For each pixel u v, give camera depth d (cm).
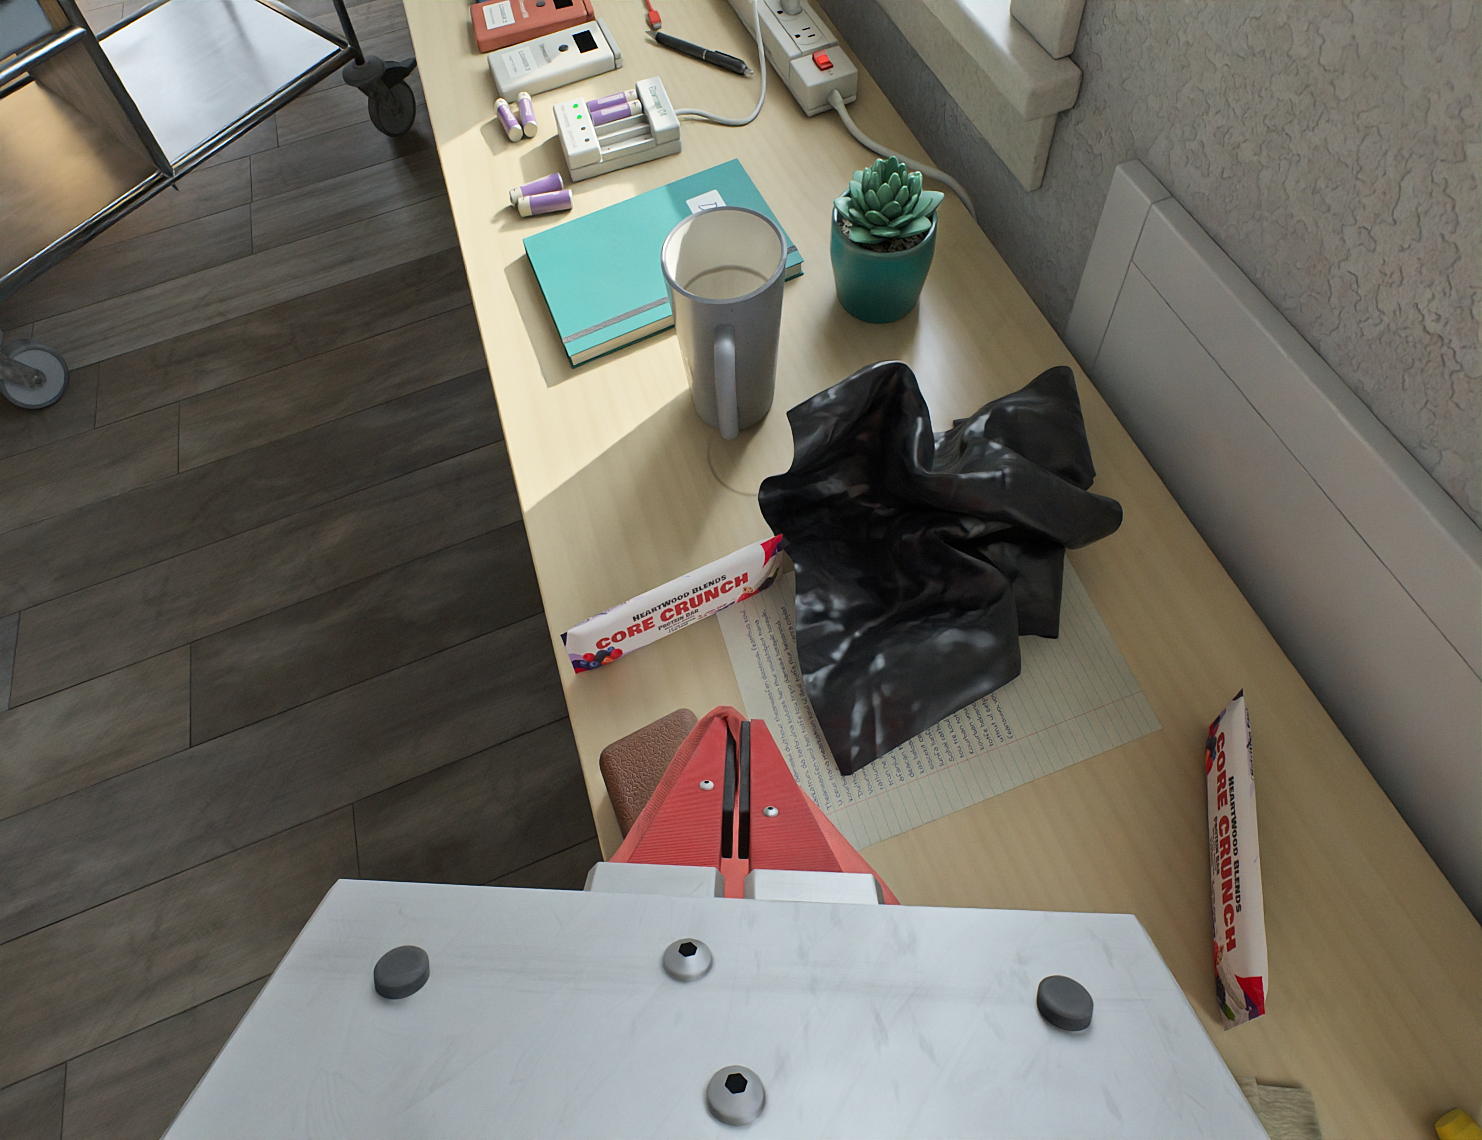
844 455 58.2
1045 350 66.3
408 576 150.8
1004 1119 8.2
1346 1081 41.7
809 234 74.5
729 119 82.6
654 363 68.2
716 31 91.4
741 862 21.2
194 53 200.5
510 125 83.0
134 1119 111.7
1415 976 43.8
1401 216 42.0
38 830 132.0
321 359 178.8
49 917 125.3
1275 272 49.9
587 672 55.2
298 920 122.9
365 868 126.0
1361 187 43.6
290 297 188.9
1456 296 40.5
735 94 85.5
